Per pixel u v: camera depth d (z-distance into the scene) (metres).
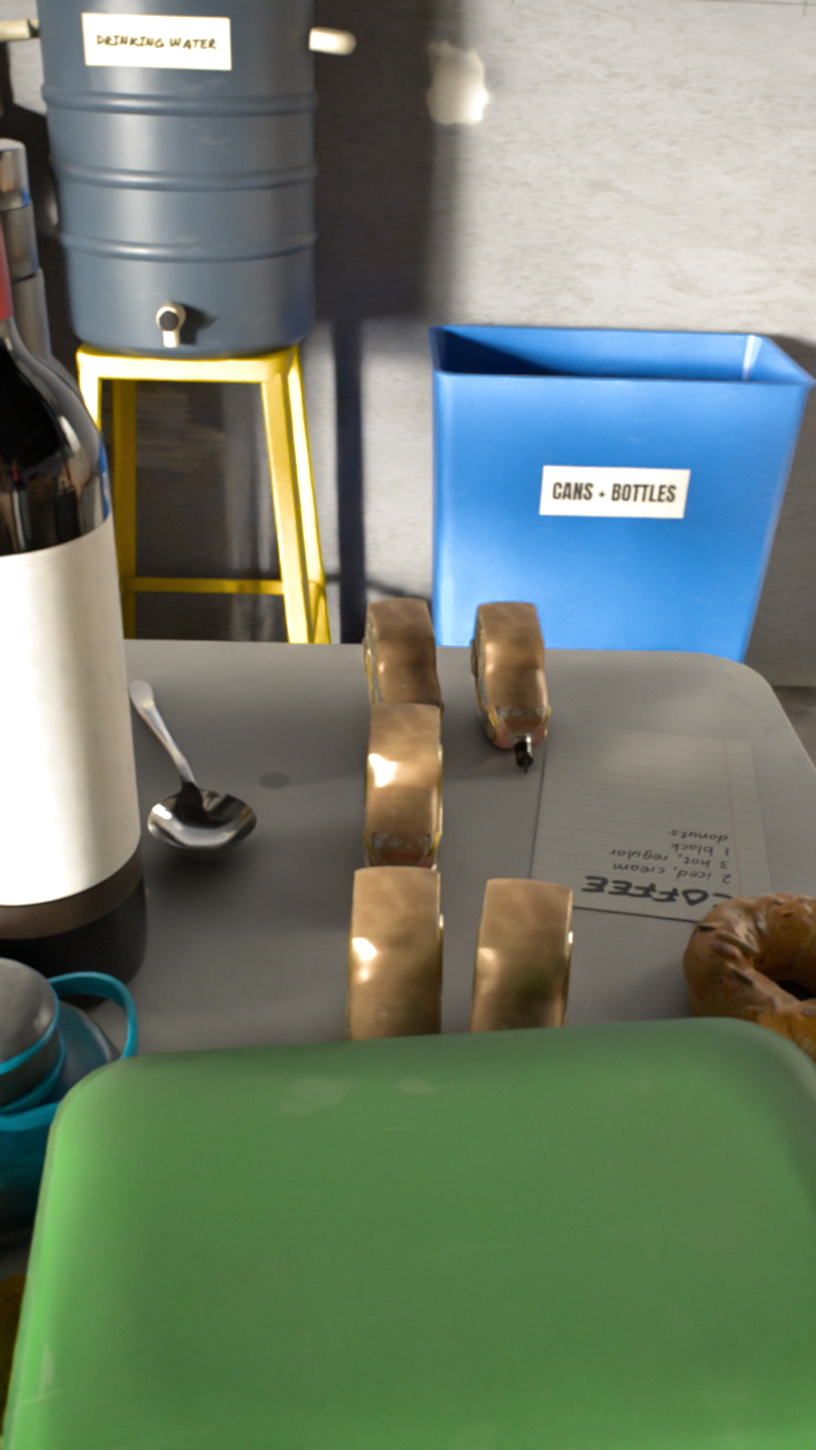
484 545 1.794
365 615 2.207
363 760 0.610
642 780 0.603
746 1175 0.308
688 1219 0.296
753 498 1.763
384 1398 0.256
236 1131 0.315
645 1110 0.325
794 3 1.756
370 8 1.749
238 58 1.440
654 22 1.764
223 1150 0.309
